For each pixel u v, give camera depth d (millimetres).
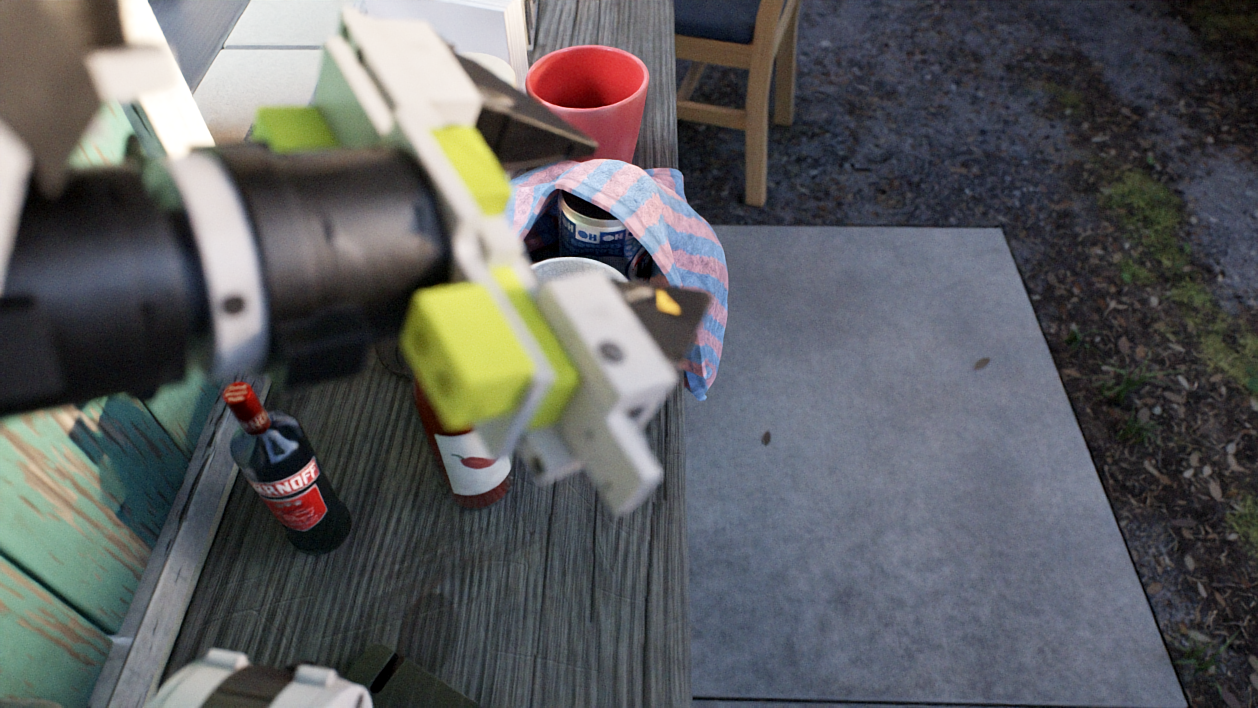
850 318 1914
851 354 1846
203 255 190
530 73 730
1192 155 2284
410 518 562
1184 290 1961
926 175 2240
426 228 223
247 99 879
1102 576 1510
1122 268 2009
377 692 490
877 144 2328
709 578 1515
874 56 2615
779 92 2310
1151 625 1452
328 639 510
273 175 202
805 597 1490
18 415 184
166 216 200
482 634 511
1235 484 1629
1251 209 2141
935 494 1621
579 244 602
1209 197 2172
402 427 610
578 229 590
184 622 520
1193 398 1761
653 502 568
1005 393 1774
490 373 201
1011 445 1691
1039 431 1712
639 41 945
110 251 178
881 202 2171
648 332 242
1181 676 1397
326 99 269
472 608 522
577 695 488
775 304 1944
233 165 199
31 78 139
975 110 2427
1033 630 1449
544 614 519
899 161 2279
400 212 219
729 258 2043
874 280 1991
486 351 204
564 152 321
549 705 484
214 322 197
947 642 1437
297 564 542
